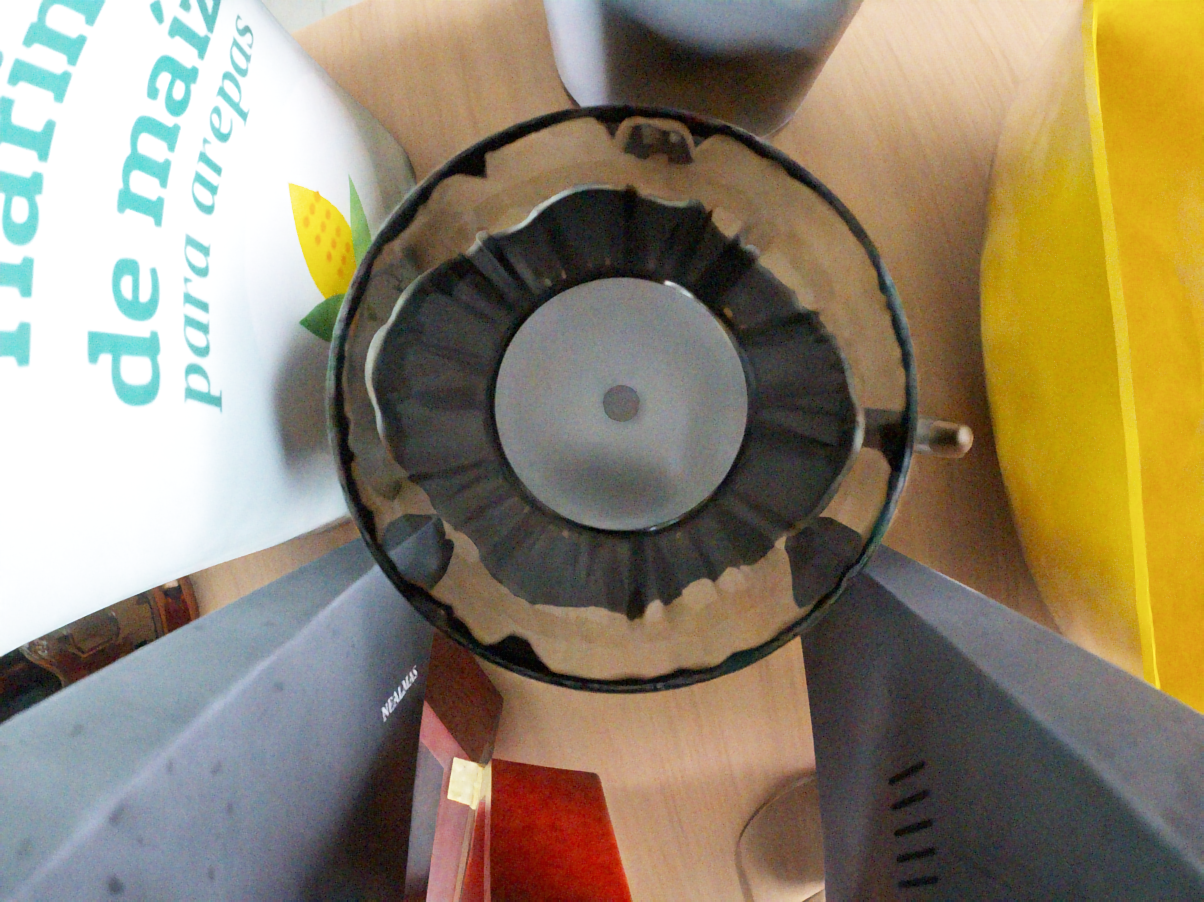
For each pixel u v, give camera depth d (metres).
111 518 0.050
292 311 0.091
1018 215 0.095
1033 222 0.088
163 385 0.058
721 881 0.177
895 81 0.157
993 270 0.110
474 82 0.159
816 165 0.160
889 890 0.050
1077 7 0.063
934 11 0.153
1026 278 0.093
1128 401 0.064
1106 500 0.073
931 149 0.158
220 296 0.070
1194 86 0.100
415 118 0.161
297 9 1.007
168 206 0.056
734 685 0.171
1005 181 0.102
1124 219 0.149
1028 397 0.099
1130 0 0.079
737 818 0.175
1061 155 0.074
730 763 0.173
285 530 0.106
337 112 0.103
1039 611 0.168
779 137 0.159
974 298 0.161
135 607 0.146
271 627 0.052
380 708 0.071
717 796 0.174
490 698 0.164
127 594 0.067
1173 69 0.101
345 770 0.058
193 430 0.065
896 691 0.059
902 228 0.161
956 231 0.160
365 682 0.067
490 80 0.159
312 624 0.055
